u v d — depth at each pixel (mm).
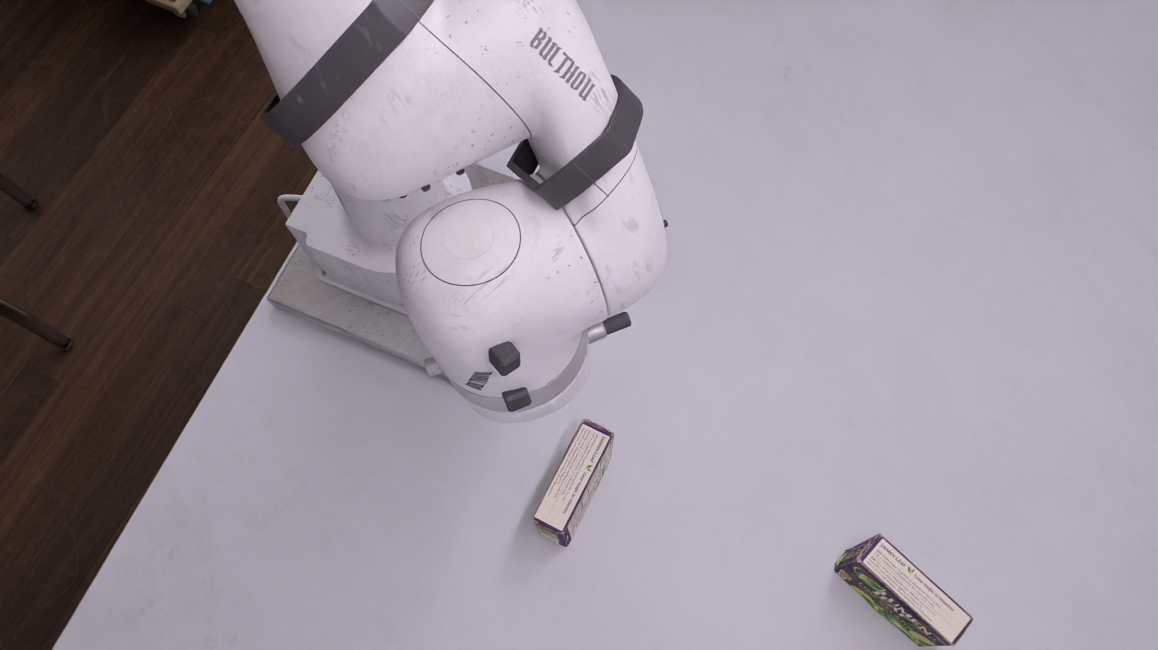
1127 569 711
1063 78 884
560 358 418
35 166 1751
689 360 776
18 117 1793
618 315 484
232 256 1679
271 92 1815
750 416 757
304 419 756
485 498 732
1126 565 712
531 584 707
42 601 1451
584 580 708
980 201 833
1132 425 754
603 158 356
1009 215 828
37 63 1842
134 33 1870
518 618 697
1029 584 707
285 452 746
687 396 764
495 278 361
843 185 839
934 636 636
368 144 336
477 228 368
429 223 375
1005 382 768
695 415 757
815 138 858
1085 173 844
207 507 729
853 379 769
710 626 695
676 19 911
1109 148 854
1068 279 804
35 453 1541
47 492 1516
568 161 363
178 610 699
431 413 758
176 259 1677
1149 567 711
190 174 1744
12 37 1866
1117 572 710
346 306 777
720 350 779
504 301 363
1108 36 903
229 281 1660
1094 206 831
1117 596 703
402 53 323
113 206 1718
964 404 761
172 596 703
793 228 823
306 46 319
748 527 723
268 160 1756
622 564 712
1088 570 710
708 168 846
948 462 743
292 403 761
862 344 781
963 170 845
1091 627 695
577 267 376
